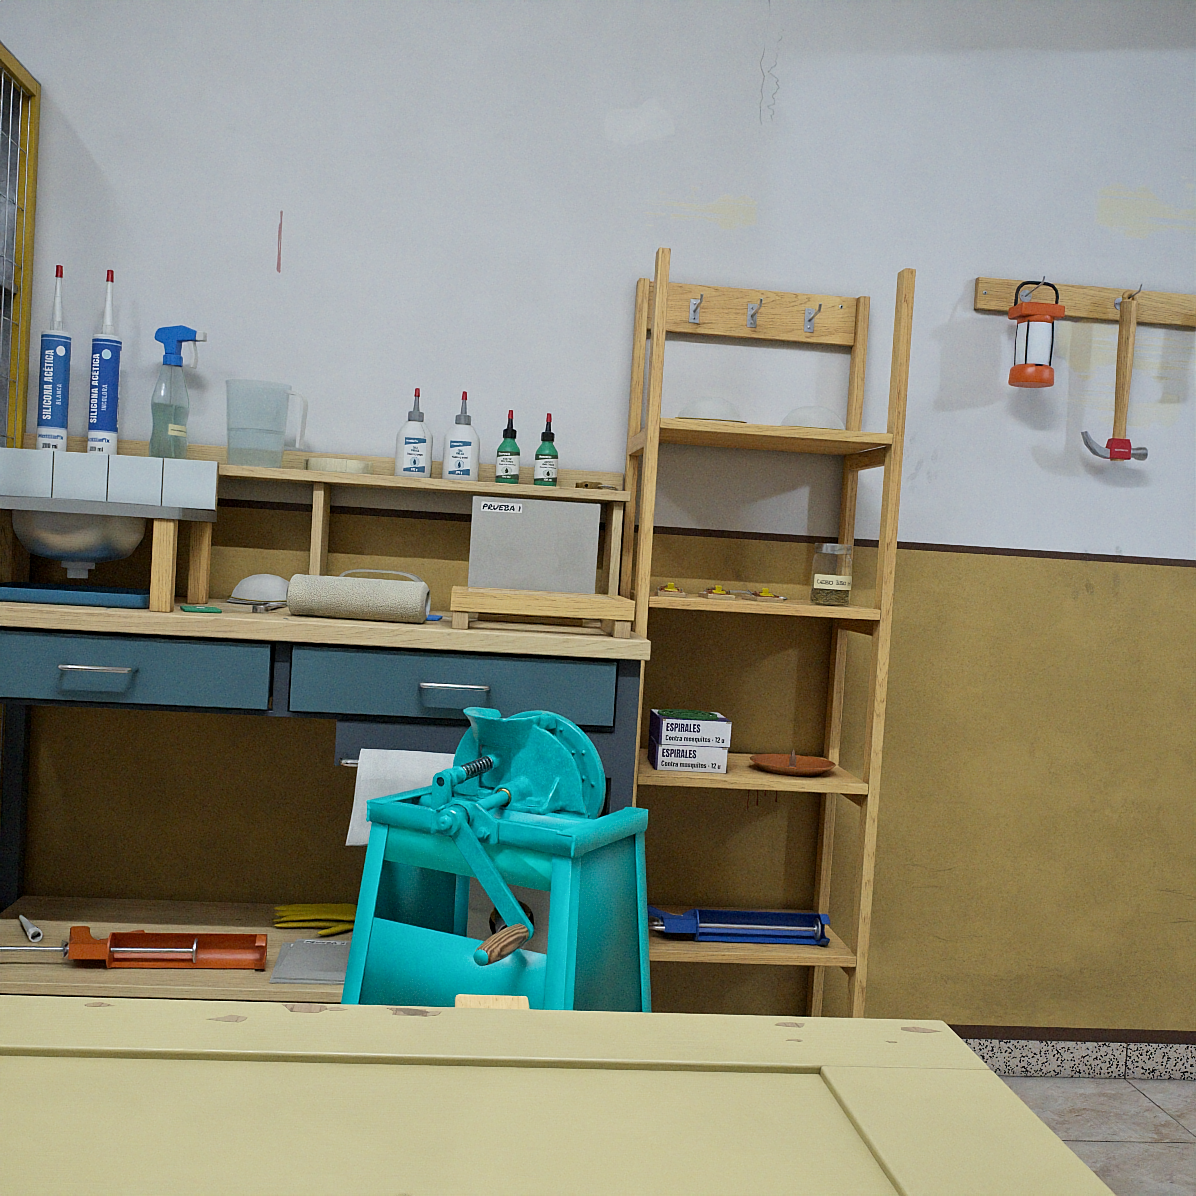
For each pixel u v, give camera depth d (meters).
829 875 2.541
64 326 2.405
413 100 2.446
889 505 2.259
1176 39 2.579
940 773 2.600
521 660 2.003
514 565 2.291
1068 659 2.614
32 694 1.937
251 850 2.479
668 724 2.287
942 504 2.576
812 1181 0.550
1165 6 2.574
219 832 2.472
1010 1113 0.620
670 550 2.529
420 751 1.958
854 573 2.565
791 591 2.555
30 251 2.372
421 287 2.463
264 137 2.424
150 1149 0.543
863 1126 0.596
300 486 2.458
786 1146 0.582
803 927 2.339
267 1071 0.628
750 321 2.497
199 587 2.248
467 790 1.713
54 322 2.312
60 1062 0.624
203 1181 0.519
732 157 2.507
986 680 2.600
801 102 2.515
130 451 2.411
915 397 2.561
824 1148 0.582
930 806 2.601
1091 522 2.606
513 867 1.538
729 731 2.298
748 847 2.570
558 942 1.500
